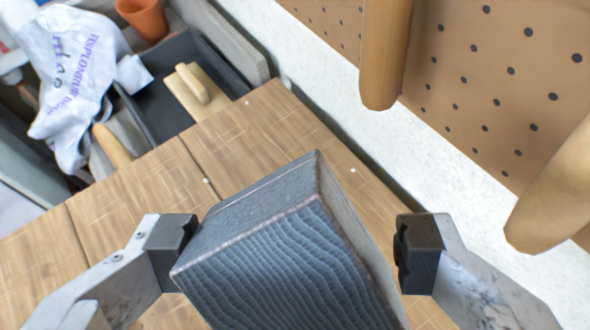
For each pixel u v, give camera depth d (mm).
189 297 94
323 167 109
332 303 93
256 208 99
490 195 325
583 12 160
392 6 197
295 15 390
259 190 113
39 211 1373
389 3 197
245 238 88
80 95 713
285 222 87
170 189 483
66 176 1543
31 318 83
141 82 695
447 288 99
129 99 669
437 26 233
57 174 1629
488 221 350
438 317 364
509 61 204
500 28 197
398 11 201
